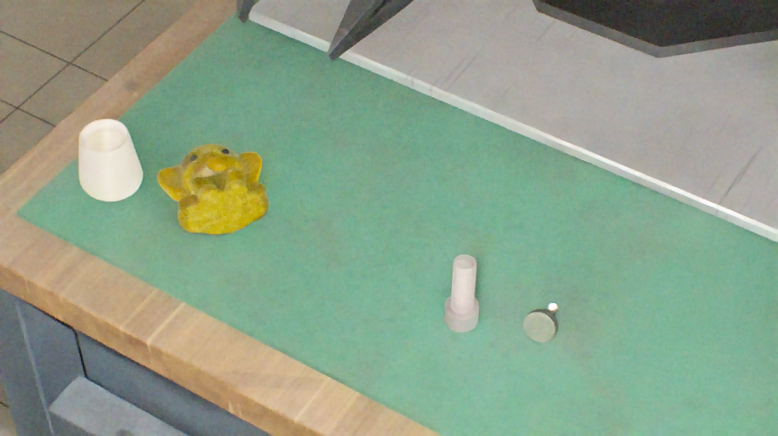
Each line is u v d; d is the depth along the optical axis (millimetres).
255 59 932
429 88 904
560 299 800
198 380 778
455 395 756
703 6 944
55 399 917
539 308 775
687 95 900
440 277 810
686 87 905
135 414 909
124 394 926
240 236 829
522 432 741
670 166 858
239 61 931
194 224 815
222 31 950
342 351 775
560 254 822
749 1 948
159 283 805
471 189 856
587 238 831
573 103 894
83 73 2186
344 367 767
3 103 2140
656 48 918
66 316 815
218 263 815
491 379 763
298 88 914
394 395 756
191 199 810
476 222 838
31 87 2164
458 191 855
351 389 763
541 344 779
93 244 824
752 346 780
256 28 953
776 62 922
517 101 895
